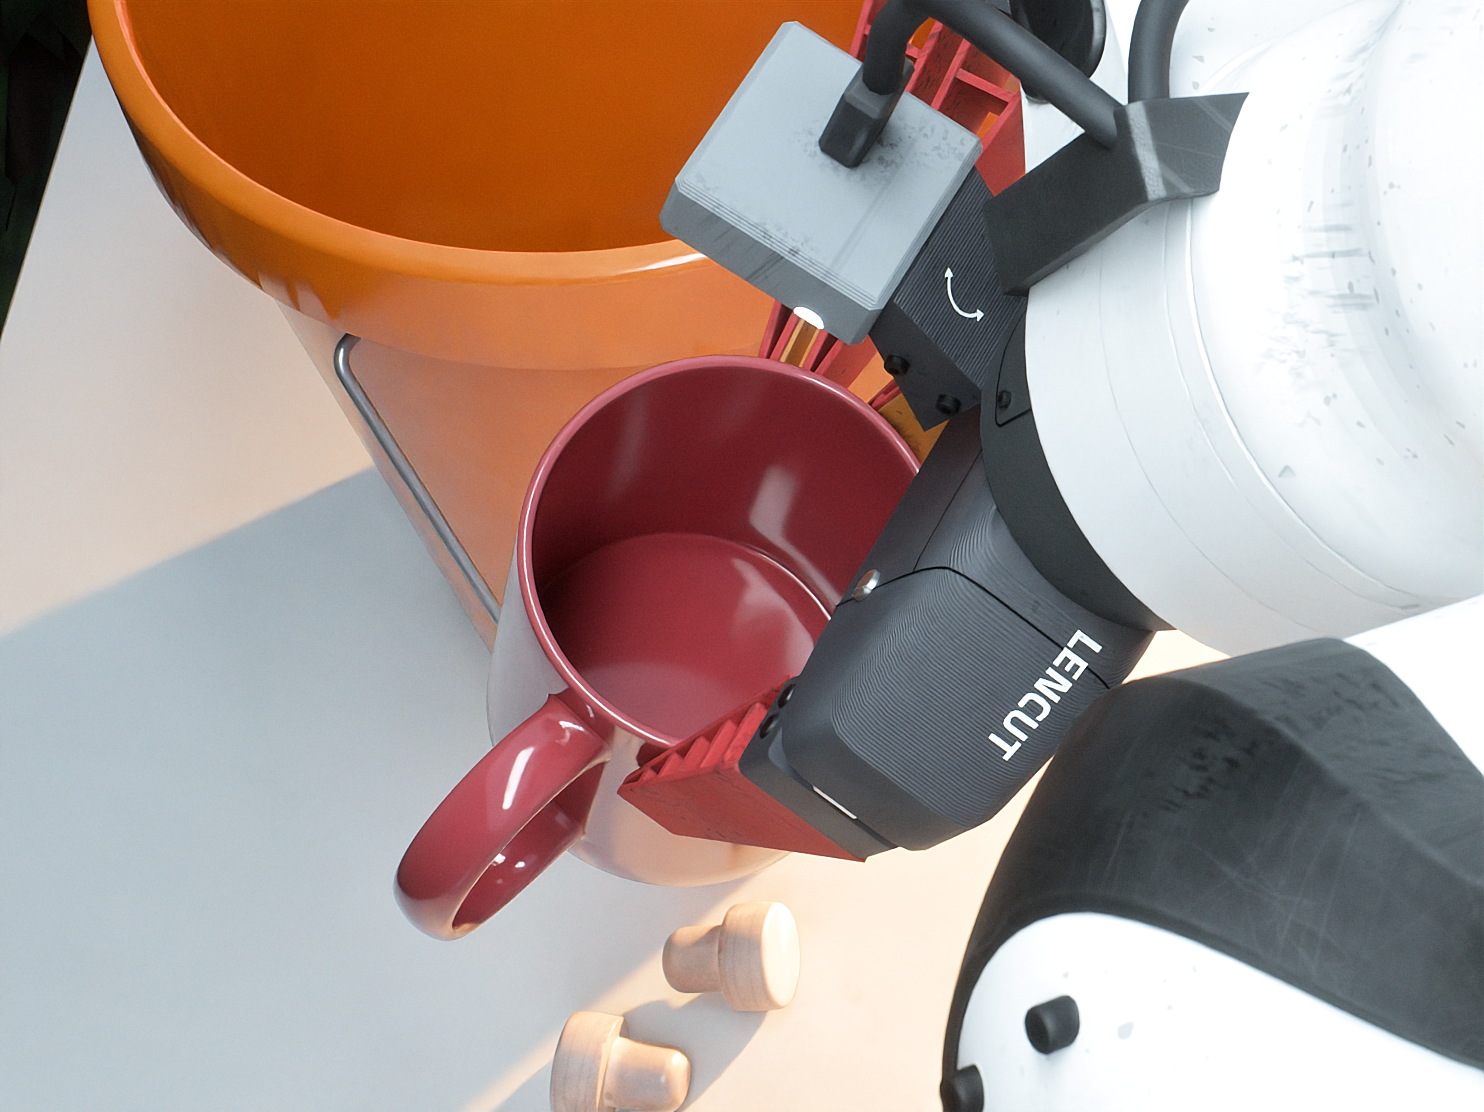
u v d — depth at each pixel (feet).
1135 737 1.130
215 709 3.308
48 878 3.190
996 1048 1.130
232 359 3.586
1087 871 1.102
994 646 1.676
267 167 2.958
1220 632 1.547
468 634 3.362
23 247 4.103
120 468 3.495
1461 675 1.144
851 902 3.169
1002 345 1.684
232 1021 3.095
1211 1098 1.053
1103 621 1.695
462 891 2.009
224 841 3.215
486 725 3.295
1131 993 1.077
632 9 3.298
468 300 2.484
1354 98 1.364
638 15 3.305
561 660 1.979
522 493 2.792
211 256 3.677
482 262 2.466
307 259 2.506
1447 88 1.283
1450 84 1.282
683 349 2.539
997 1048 1.129
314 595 3.393
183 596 3.393
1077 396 1.510
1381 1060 1.019
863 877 3.186
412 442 2.798
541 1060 3.068
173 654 3.349
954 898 3.171
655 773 1.989
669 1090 2.976
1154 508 1.494
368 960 3.133
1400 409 1.361
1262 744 1.086
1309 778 1.067
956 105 2.175
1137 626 1.698
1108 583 1.652
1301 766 1.072
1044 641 1.682
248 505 3.464
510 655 2.090
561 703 2.013
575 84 3.328
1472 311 1.283
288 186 3.003
